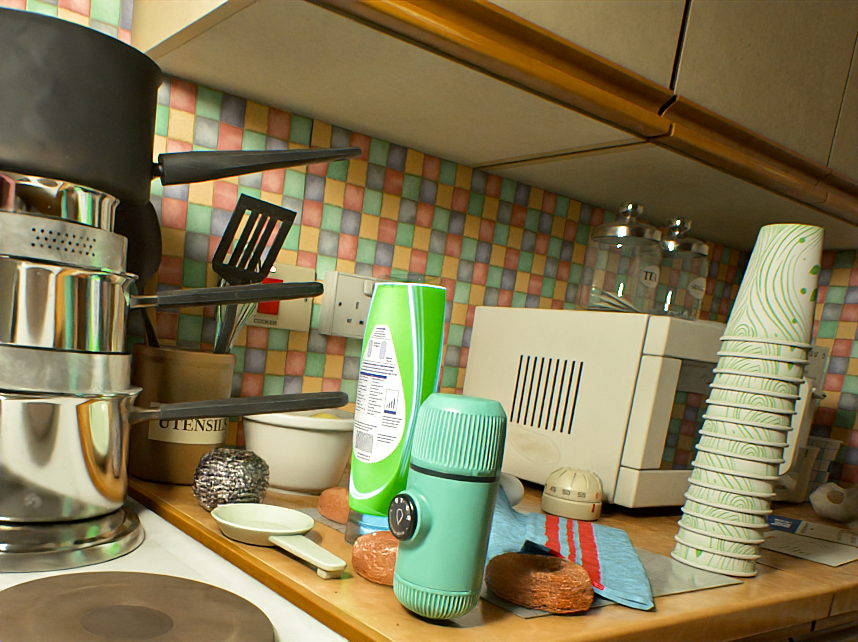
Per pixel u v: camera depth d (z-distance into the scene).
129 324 0.926
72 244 0.597
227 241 0.805
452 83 0.804
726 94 0.960
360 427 0.690
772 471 0.739
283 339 1.048
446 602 0.512
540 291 1.303
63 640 0.423
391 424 0.660
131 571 0.581
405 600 0.525
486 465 0.498
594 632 0.552
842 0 1.055
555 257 1.305
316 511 0.817
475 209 1.184
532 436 1.098
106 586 0.514
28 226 0.579
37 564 0.556
